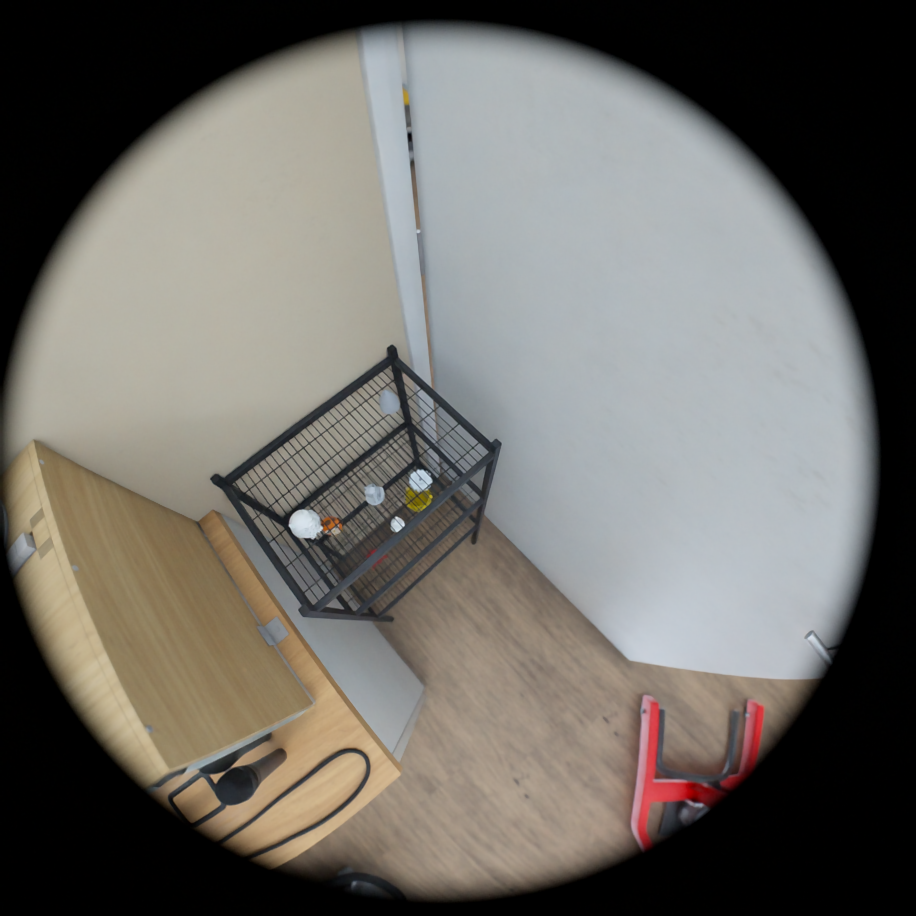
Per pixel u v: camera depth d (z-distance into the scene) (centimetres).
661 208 31.4
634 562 80.4
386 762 56.7
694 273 33.1
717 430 42.6
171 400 52.2
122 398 46.4
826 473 33.8
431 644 135.9
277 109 35.4
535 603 140.0
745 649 65.6
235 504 68.6
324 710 60.2
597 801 112.3
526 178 40.2
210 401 57.5
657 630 93.5
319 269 54.9
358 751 57.0
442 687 130.0
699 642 79.1
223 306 48.3
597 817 110.0
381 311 70.5
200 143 32.9
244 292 49.1
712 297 33.3
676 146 26.5
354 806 54.1
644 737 115.5
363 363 77.4
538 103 32.6
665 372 43.5
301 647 64.3
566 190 37.6
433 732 124.2
